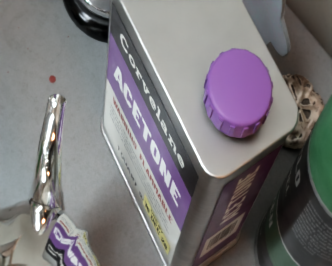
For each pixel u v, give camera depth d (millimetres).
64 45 626
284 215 512
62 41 627
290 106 439
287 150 620
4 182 588
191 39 444
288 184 504
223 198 459
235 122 414
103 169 600
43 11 633
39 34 626
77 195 592
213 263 587
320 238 477
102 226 587
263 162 453
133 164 557
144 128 499
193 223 486
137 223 590
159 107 455
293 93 609
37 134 602
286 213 507
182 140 440
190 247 521
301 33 651
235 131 420
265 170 472
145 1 448
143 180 548
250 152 428
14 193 587
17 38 623
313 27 656
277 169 614
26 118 605
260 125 427
